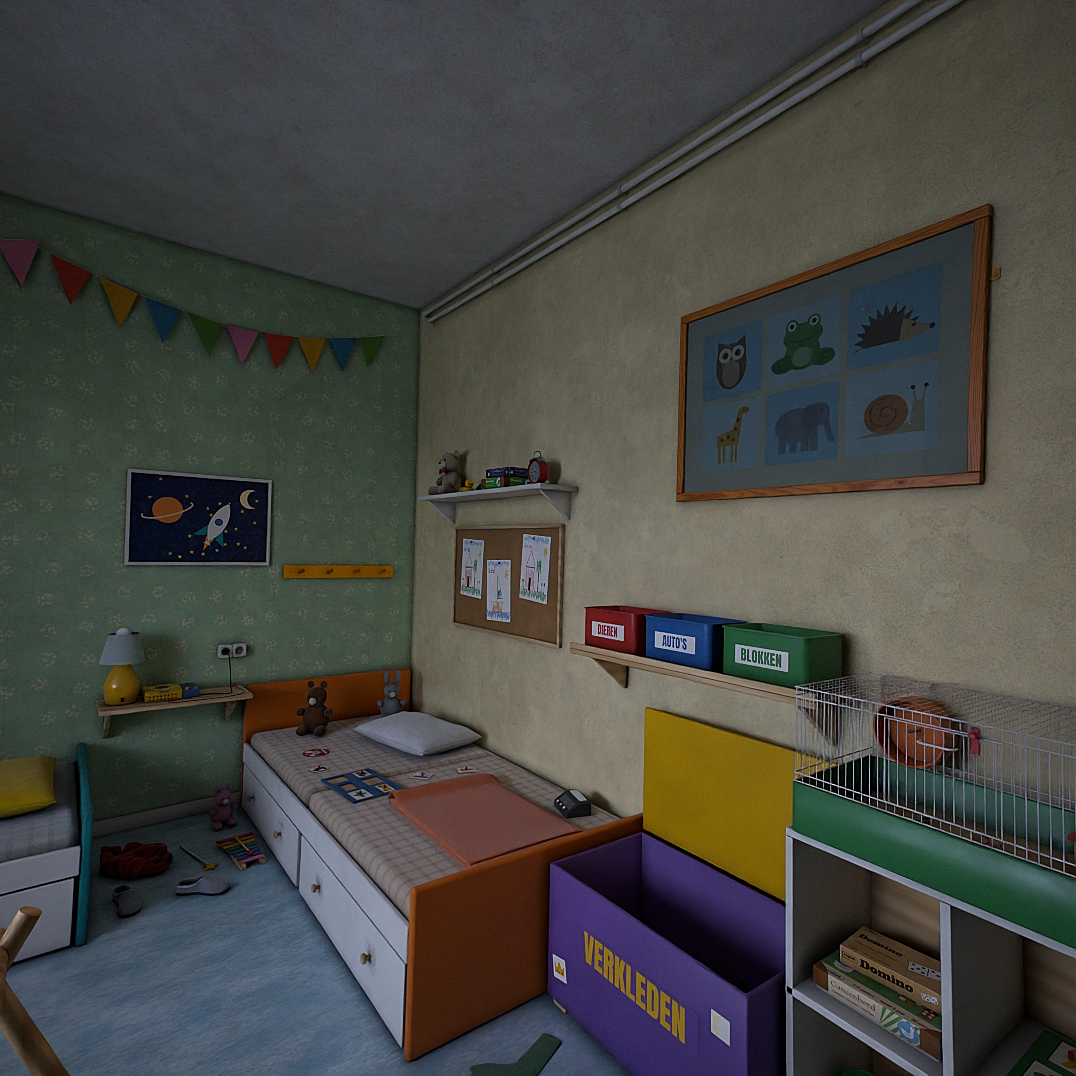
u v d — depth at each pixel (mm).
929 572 1585
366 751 3032
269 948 2180
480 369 3334
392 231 2967
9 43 1960
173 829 3052
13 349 2808
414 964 1720
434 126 2231
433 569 3697
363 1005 1922
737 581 2026
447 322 3640
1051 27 1442
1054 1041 1322
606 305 2561
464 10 1762
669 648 1971
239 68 2003
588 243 2662
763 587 1951
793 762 1768
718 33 1820
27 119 2298
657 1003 1608
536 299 2948
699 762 2024
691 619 2129
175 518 3151
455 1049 1766
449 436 3586
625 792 2399
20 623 2821
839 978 1416
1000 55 1514
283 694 3411
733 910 1888
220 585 3276
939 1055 1256
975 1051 1254
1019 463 1448
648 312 2373
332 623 3614
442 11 1768
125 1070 1698
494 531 3160
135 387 3063
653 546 2318
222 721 3285
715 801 1972
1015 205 1475
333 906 2192
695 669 1856
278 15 1803
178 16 1825
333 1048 1765
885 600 1666
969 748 1511
